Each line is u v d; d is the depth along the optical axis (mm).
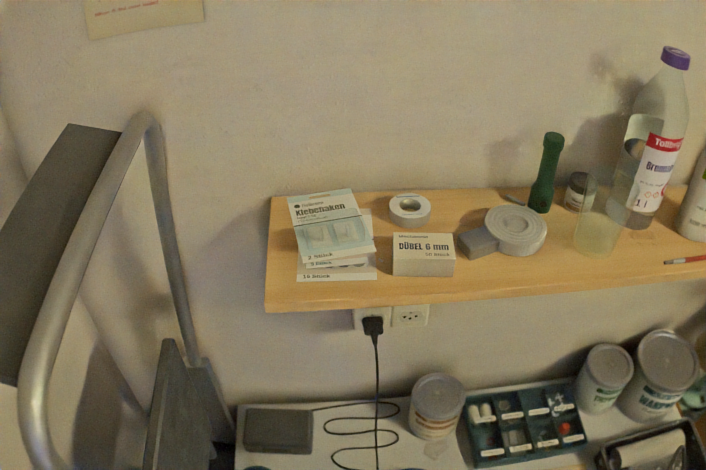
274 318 919
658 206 659
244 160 701
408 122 679
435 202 729
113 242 778
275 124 668
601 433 997
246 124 664
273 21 573
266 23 574
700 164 608
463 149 712
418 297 606
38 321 306
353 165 719
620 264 633
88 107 620
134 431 1038
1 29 521
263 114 656
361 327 887
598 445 976
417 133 691
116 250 790
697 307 1019
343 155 707
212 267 828
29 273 357
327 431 1032
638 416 990
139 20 549
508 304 939
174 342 739
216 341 955
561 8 573
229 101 639
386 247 662
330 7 567
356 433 1028
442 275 621
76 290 345
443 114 673
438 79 639
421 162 722
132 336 935
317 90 640
